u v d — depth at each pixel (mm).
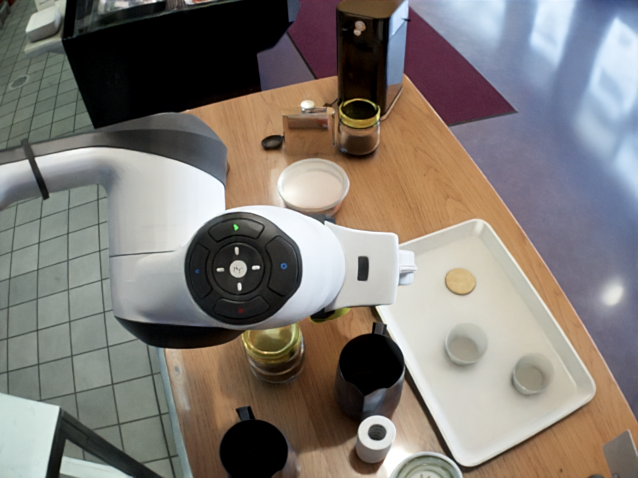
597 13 3338
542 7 3310
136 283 340
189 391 674
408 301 752
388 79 943
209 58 2120
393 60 932
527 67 2736
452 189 895
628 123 2429
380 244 436
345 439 629
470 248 809
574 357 662
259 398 668
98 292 1841
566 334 707
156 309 336
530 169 2192
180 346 358
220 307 298
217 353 711
